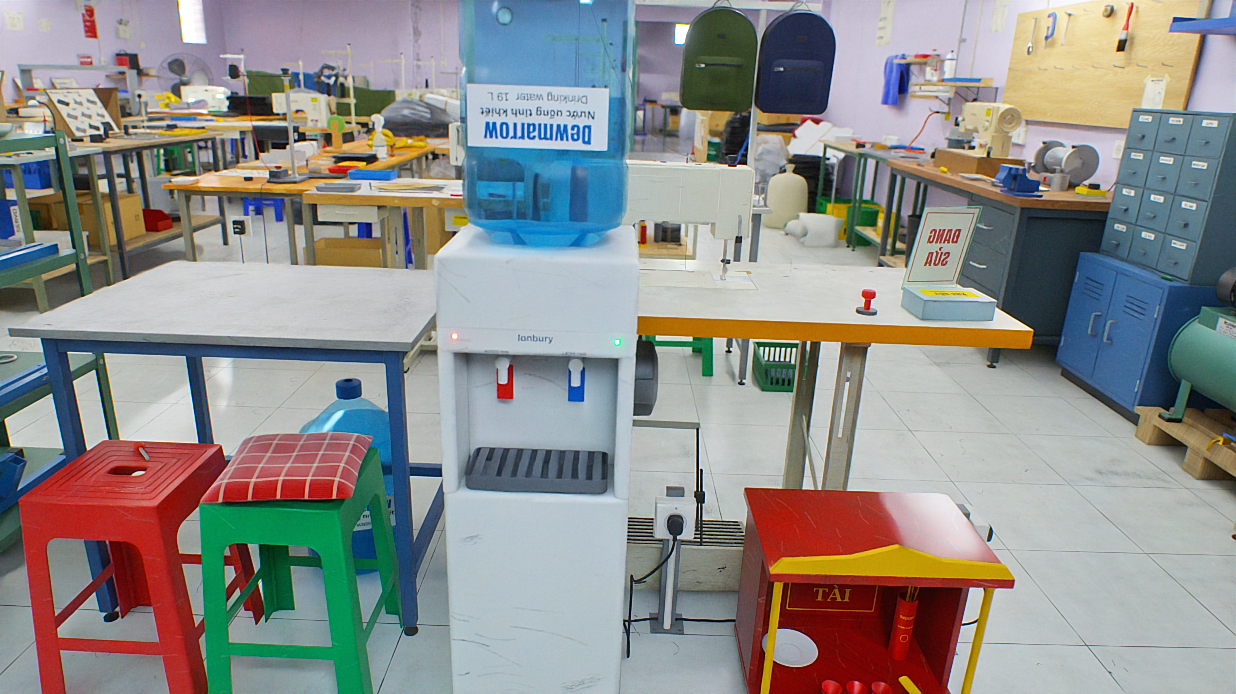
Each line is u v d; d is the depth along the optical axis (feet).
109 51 34.939
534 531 4.276
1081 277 11.143
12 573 6.282
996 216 11.882
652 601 6.278
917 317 5.390
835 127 26.461
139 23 37.056
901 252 17.517
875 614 5.730
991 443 9.358
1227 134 8.809
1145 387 9.763
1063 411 10.398
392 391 5.153
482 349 3.942
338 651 4.895
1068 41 13.696
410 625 5.754
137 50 36.933
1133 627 6.133
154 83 38.514
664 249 15.859
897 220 17.284
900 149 20.093
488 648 4.533
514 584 4.389
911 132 21.391
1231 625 6.181
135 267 16.147
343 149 15.155
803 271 6.631
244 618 5.892
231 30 45.134
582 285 3.827
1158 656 5.812
